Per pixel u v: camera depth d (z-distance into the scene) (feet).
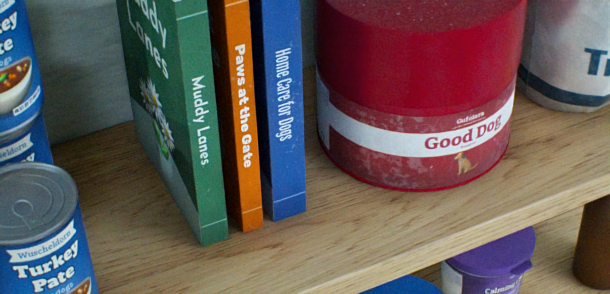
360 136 2.745
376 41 2.528
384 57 2.547
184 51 2.296
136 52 2.678
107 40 2.881
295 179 2.669
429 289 3.402
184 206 2.704
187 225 2.725
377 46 2.536
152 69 2.572
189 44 2.292
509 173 2.846
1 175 2.340
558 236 4.006
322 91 2.812
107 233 2.709
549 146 2.927
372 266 2.603
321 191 2.811
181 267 2.613
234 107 2.448
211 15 2.384
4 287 2.261
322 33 2.672
